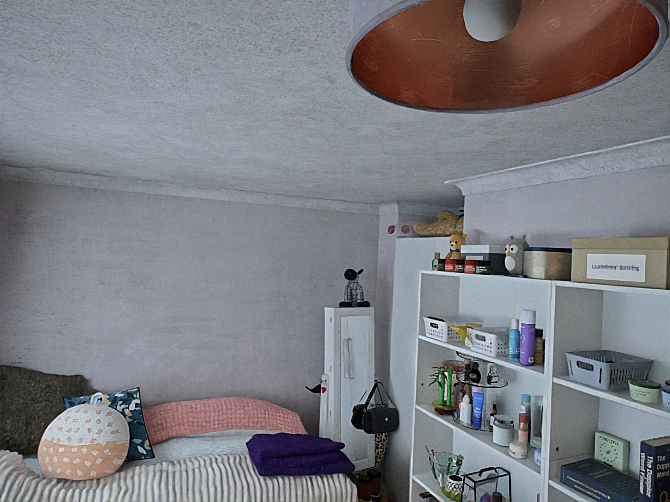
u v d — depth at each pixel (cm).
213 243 321.0
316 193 320.9
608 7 51.1
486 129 147.6
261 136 170.6
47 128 174.4
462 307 236.2
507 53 60.9
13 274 272.3
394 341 341.5
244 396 330.0
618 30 49.4
